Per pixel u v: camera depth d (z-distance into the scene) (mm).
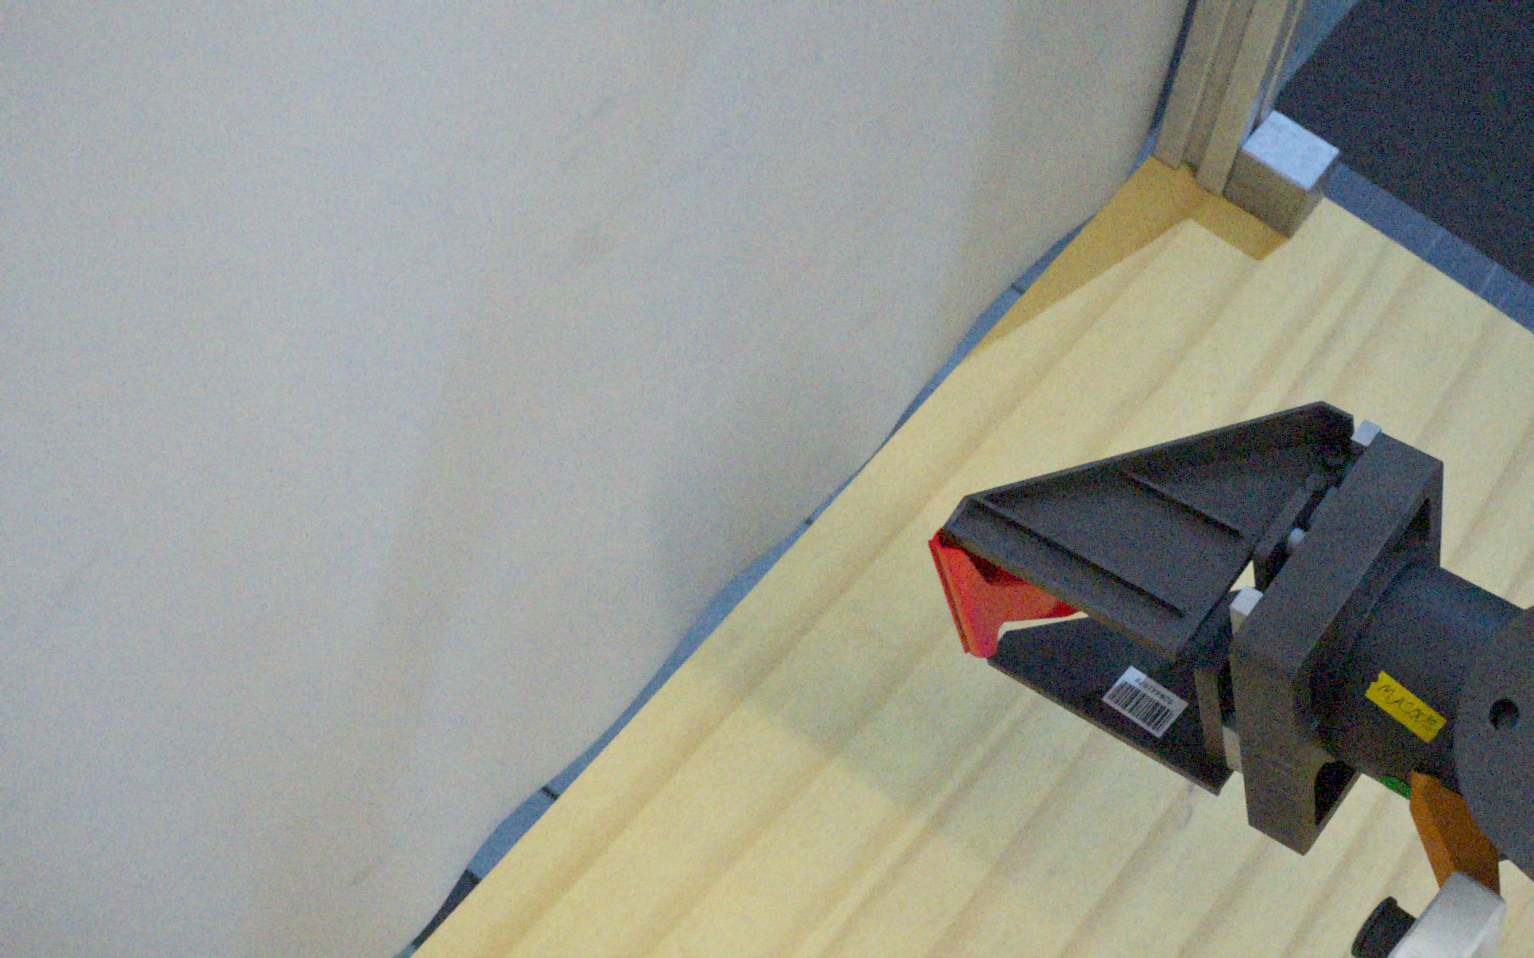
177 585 418
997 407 821
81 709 408
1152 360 840
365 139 377
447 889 686
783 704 741
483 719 630
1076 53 738
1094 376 833
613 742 728
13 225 305
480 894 692
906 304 725
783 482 738
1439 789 436
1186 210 888
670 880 700
